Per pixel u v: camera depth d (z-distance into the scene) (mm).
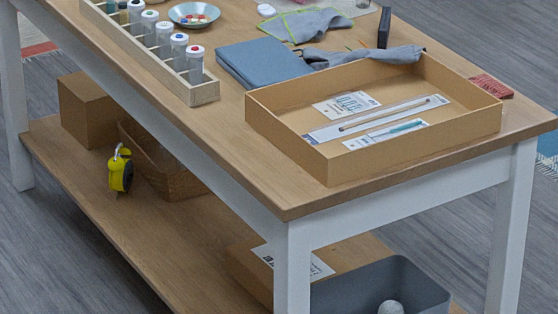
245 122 3055
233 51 3286
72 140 4327
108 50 3370
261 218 2961
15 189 4487
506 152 3114
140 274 3727
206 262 3749
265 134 2988
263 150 2948
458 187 3079
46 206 4397
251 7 3590
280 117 3067
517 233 3241
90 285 4025
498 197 3221
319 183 2832
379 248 3807
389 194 2966
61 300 3960
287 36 3433
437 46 3390
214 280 3676
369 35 3443
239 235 3863
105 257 4150
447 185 3055
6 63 4223
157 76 3229
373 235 3863
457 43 5435
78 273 4077
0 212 4366
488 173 3113
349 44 3398
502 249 3265
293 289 2910
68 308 3927
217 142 2978
